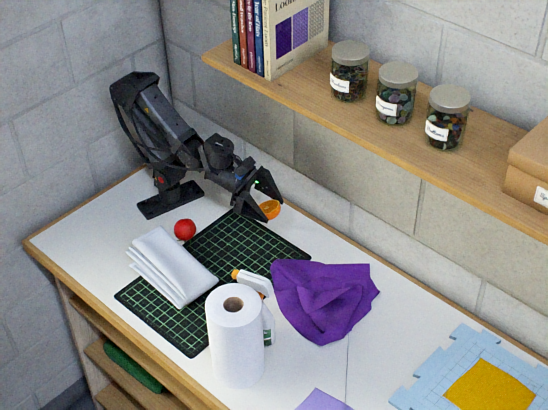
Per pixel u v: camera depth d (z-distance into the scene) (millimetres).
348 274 2098
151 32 2298
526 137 1415
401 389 1832
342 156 2046
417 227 1989
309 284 2059
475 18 1539
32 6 1962
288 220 2262
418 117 1629
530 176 1393
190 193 2338
